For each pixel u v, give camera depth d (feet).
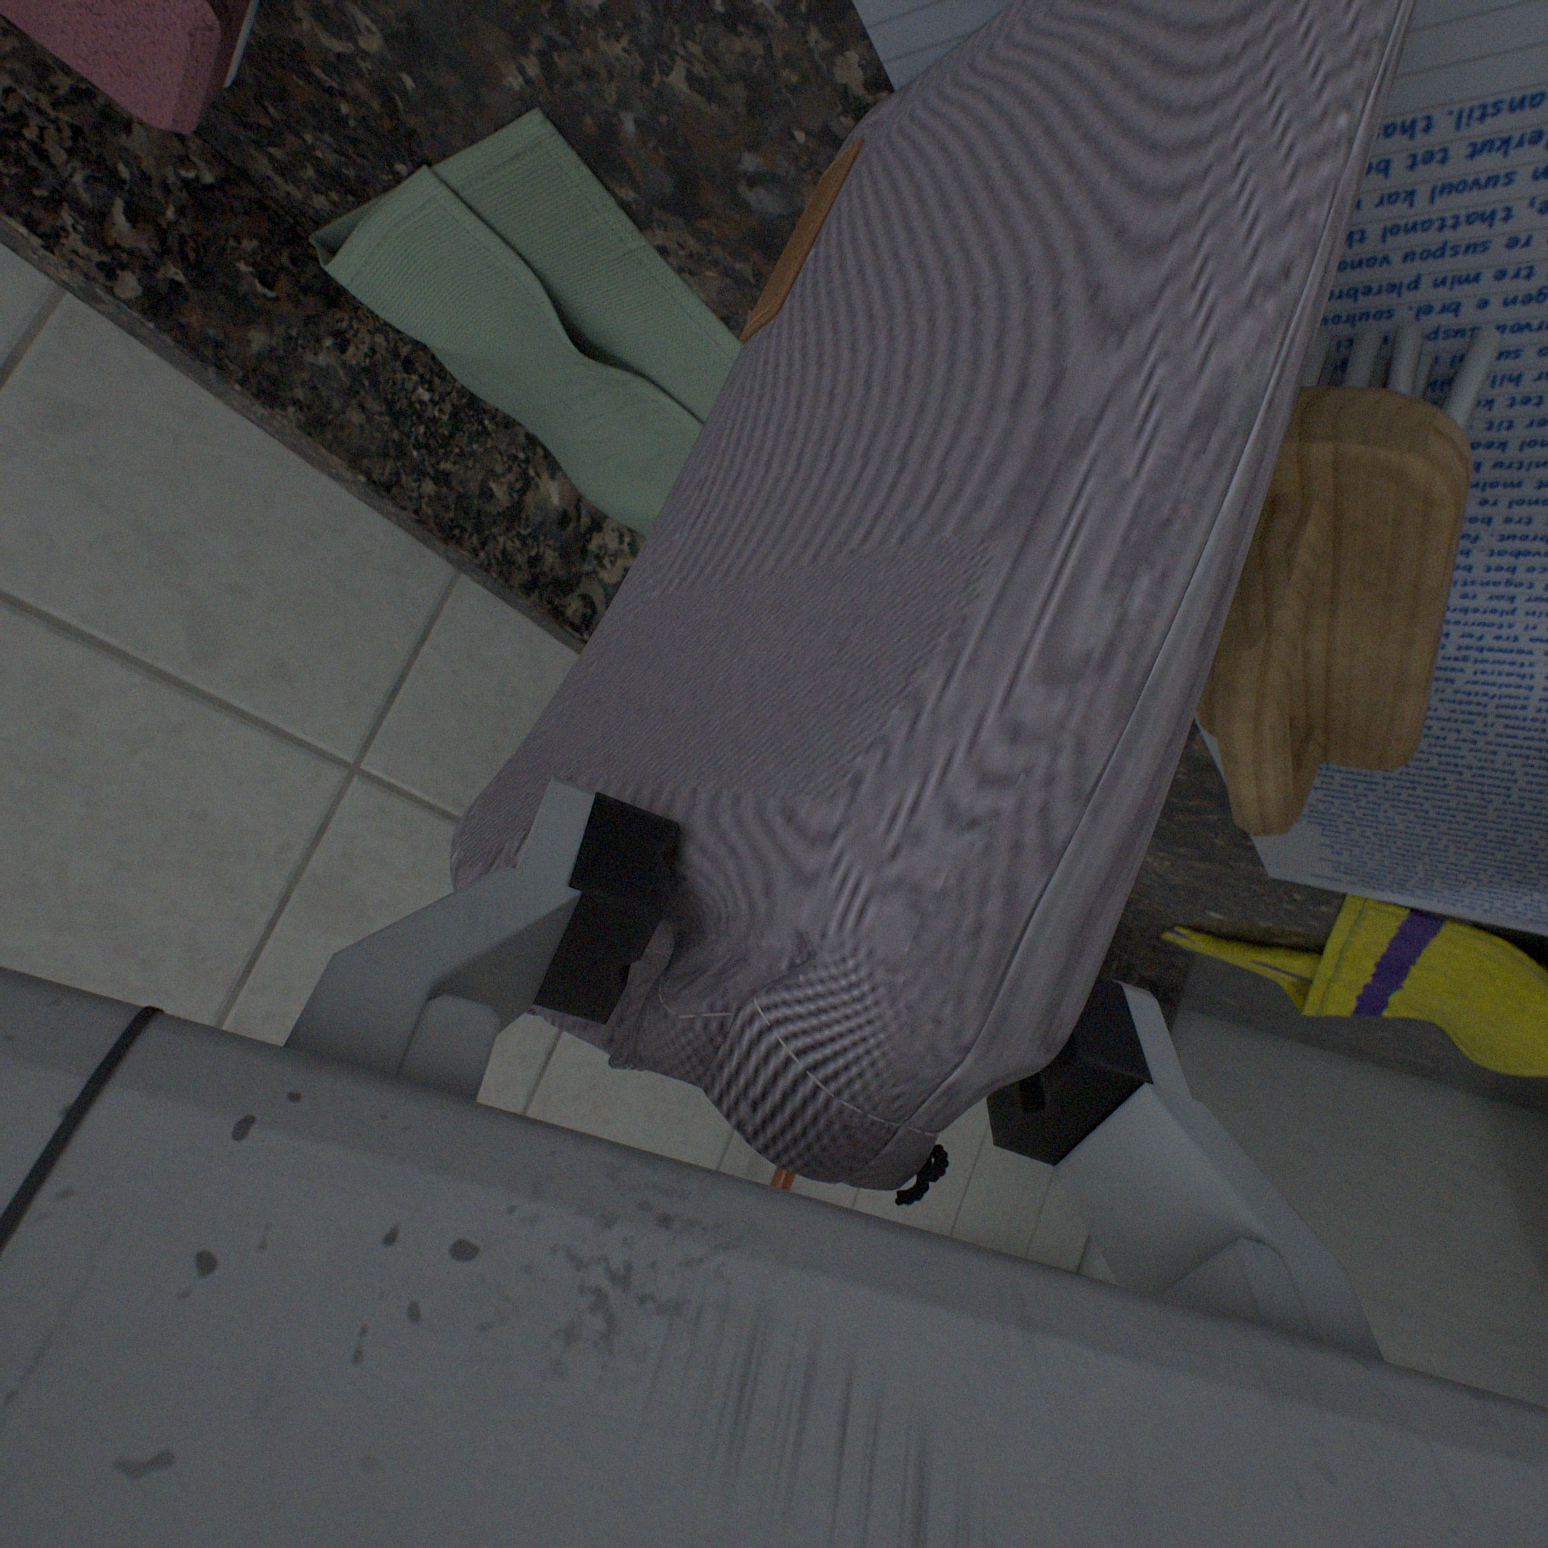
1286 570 0.666
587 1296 0.193
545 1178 0.208
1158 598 0.326
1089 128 0.441
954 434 0.397
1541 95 0.527
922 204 0.534
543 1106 1.579
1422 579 0.699
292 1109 0.197
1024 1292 0.237
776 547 0.455
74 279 0.971
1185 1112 0.355
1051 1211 3.021
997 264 0.444
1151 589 0.324
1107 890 0.339
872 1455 0.194
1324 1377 0.256
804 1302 0.211
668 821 0.361
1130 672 0.323
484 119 0.843
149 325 1.008
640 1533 0.169
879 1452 0.195
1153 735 0.335
